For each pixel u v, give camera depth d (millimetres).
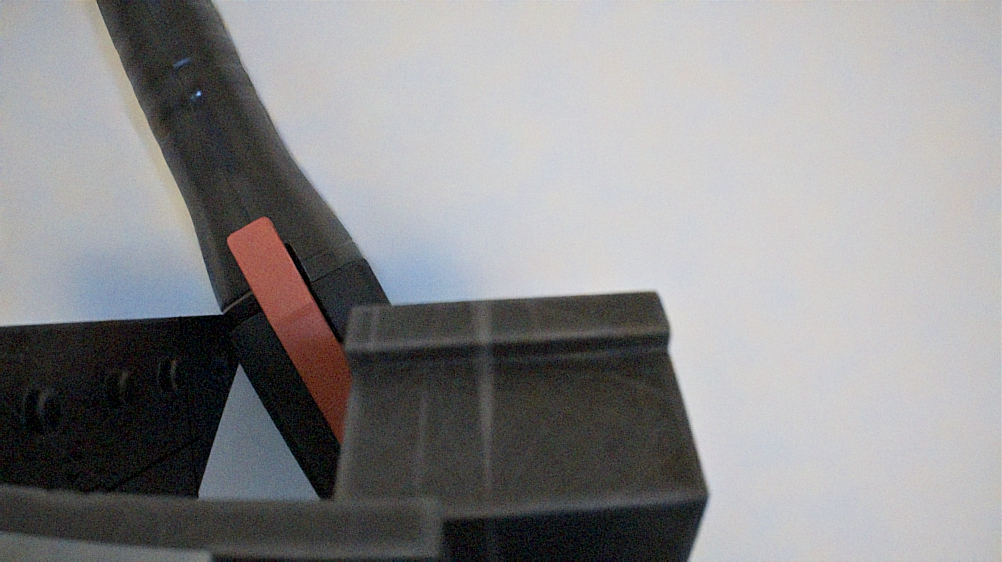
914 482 189
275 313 124
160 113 131
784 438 181
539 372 54
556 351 55
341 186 164
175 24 129
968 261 191
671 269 175
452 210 167
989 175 192
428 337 54
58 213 153
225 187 131
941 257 189
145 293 157
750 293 179
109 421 93
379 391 53
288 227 131
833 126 182
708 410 177
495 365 55
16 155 151
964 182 190
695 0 176
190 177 132
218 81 132
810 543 183
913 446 188
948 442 191
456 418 51
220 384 139
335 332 137
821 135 181
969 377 191
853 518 185
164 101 130
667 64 175
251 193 131
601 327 54
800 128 180
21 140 151
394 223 165
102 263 155
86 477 85
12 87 150
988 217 192
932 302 188
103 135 155
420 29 165
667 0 174
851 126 183
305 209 135
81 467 84
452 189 167
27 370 74
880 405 186
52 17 152
